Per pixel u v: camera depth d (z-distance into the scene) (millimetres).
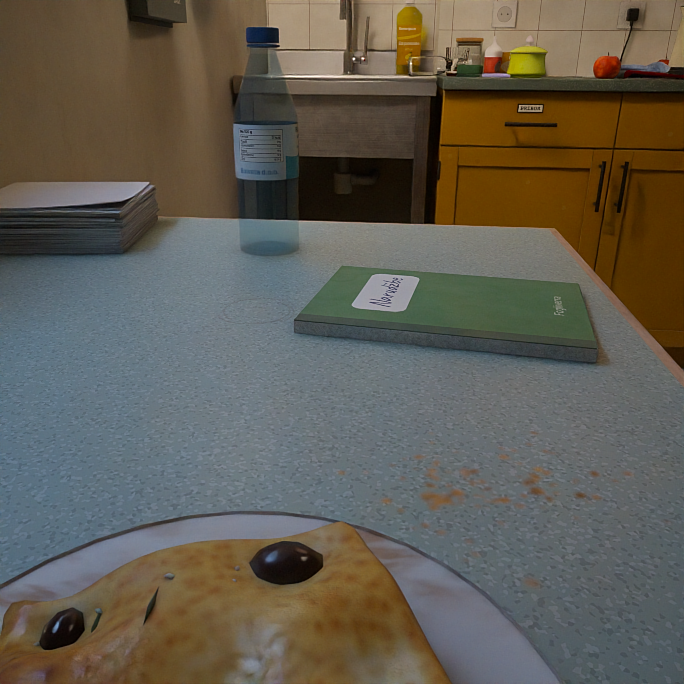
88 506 290
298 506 291
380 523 280
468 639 205
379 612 168
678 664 215
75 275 610
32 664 151
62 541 268
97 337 471
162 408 373
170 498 295
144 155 1351
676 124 1871
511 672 194
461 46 2367
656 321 2098
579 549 266
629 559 261
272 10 2385
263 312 522
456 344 455
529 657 197
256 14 2248
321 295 529
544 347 441
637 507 292
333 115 1977
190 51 1600
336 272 589
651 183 1943
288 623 161
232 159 2027
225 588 174
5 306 530
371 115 1966
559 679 189
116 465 320
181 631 160
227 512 259
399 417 366
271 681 151
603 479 312
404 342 464
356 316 485
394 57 2395
